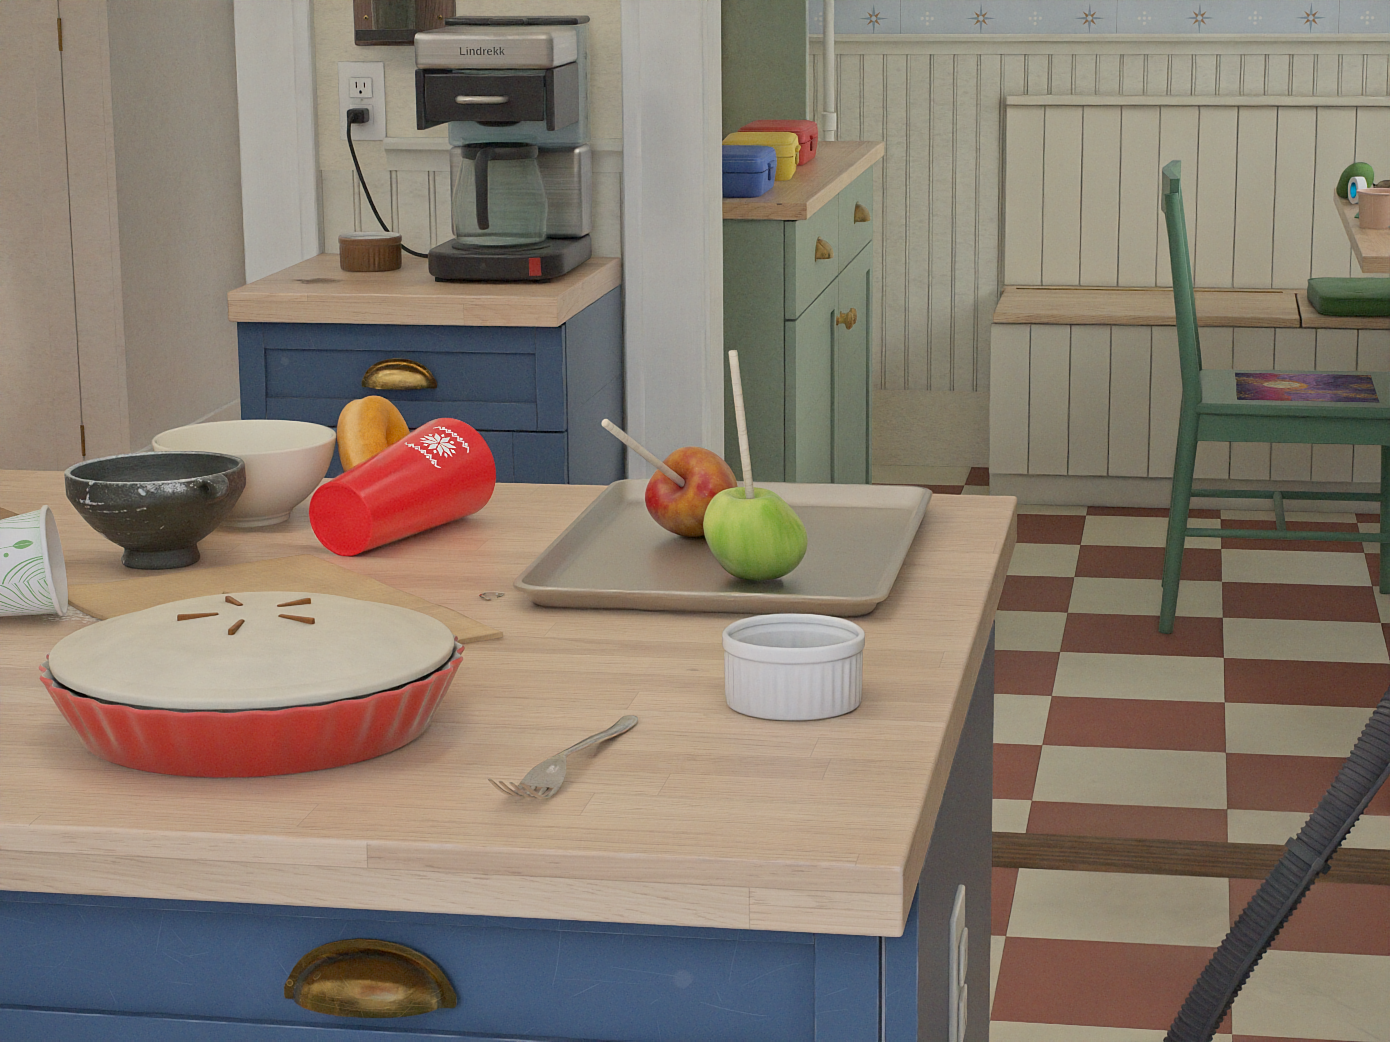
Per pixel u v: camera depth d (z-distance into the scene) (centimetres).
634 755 170.3
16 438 648.3
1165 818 445.6
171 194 664.3
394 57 415.6
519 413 380.7
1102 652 542.2
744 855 152.5
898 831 156.2
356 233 405.6
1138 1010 369.7
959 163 700.2
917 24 695.1
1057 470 665.2
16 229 637.5
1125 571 606.0
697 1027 165.1
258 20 415.9
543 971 165.9
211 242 692.2
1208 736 488.2
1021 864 424.4
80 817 159.9
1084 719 498.8
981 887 210.9
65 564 220.3
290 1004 169.2
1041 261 700.7
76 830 158.3
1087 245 697.8
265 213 422.0
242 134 420.0
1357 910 404.9
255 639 170.2
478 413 381.7
